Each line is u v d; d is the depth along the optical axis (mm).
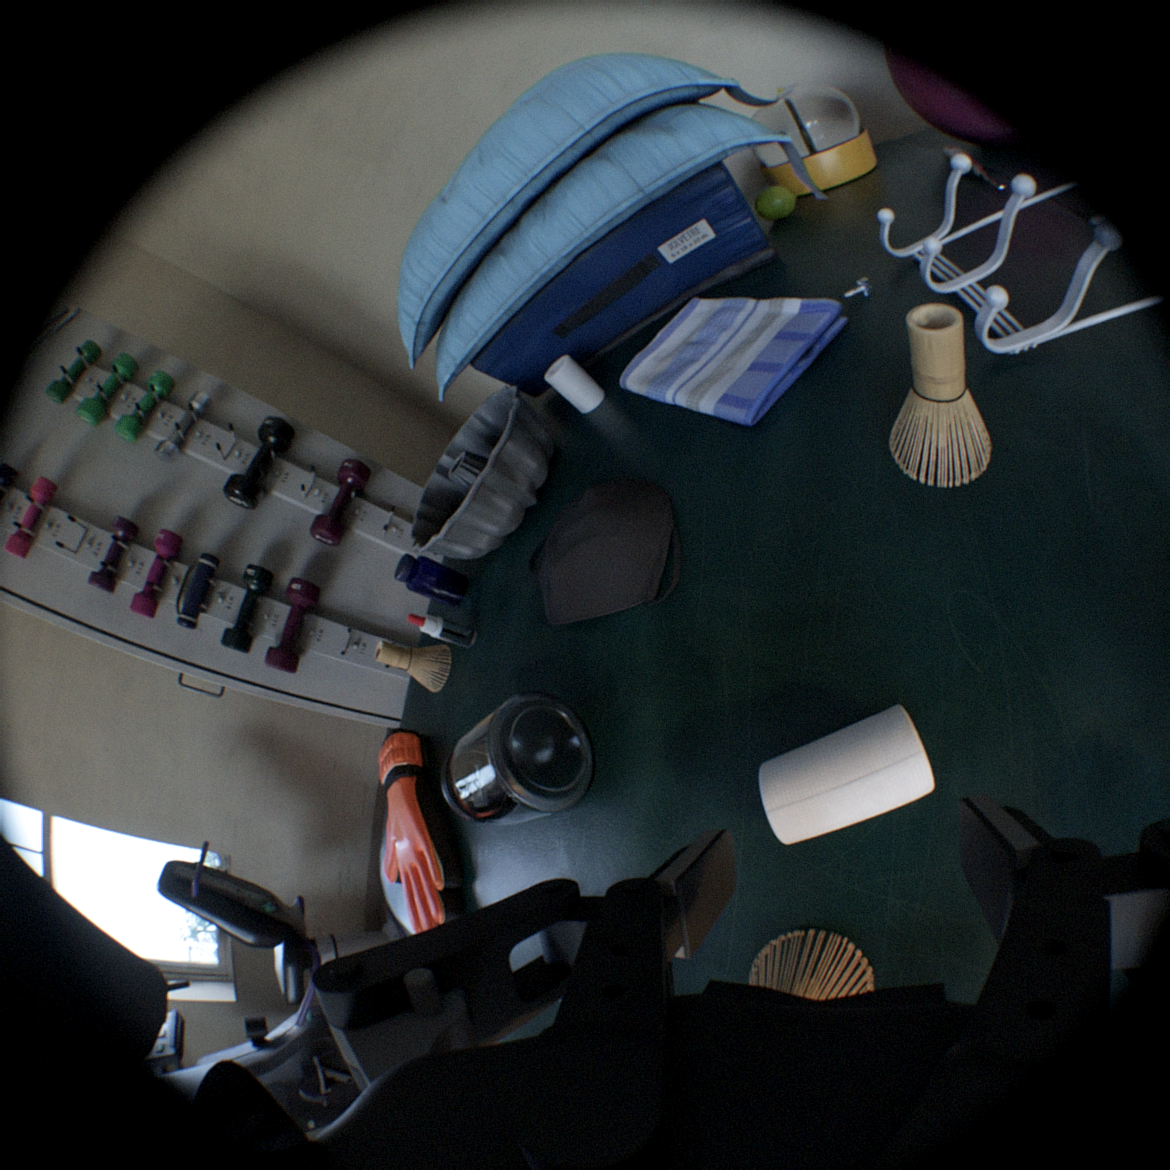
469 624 480
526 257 308
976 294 142
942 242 163
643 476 344
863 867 139
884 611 176
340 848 1365
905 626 166
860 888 135
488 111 383
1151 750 55
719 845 90
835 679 184
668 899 69
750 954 154
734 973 153
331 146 366
